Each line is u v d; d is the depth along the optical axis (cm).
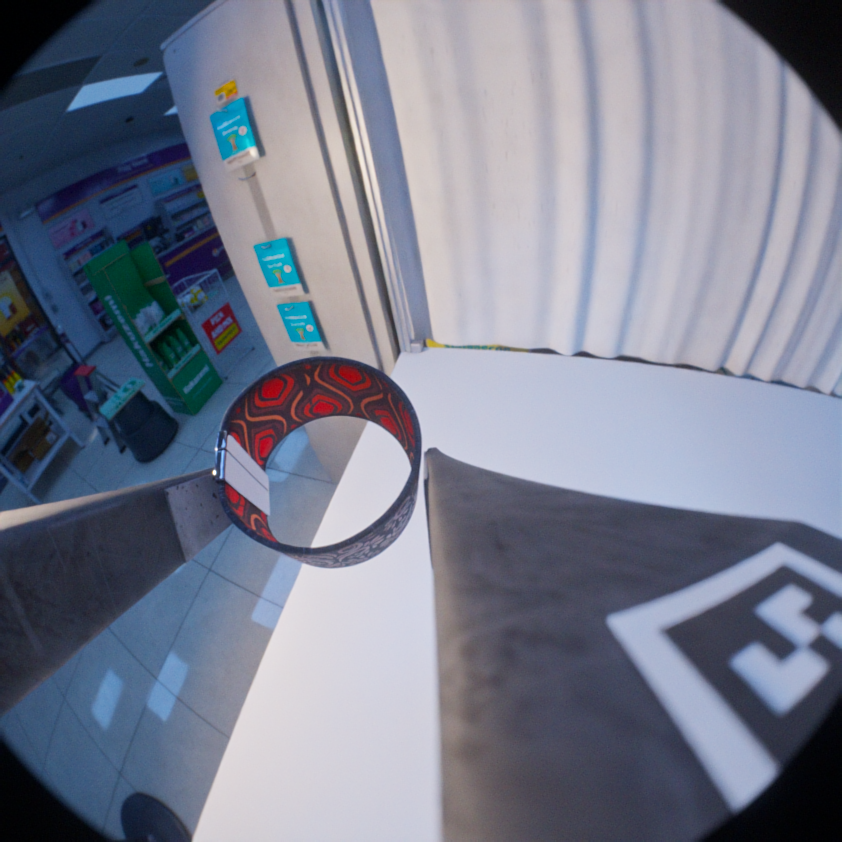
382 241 47.6
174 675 87.9
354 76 28.8
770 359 38.1
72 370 228.0
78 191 288.7
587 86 24.1
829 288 23.1
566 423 44.4
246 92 39.7
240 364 242.3
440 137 35.5
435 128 34.6
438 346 87.3
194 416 206.0
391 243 48.5
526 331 55.4
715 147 21.9
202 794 51.4
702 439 37.0
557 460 40.5
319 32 31.3
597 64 21.6
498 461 42.2
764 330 35.7
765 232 25.8
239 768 18.5
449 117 33.2
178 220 483.3
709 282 36.4
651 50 16.7
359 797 16.9
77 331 366.6
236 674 90.4
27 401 154.2
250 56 33.5
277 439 13.5
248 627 104.4
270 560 125.0
